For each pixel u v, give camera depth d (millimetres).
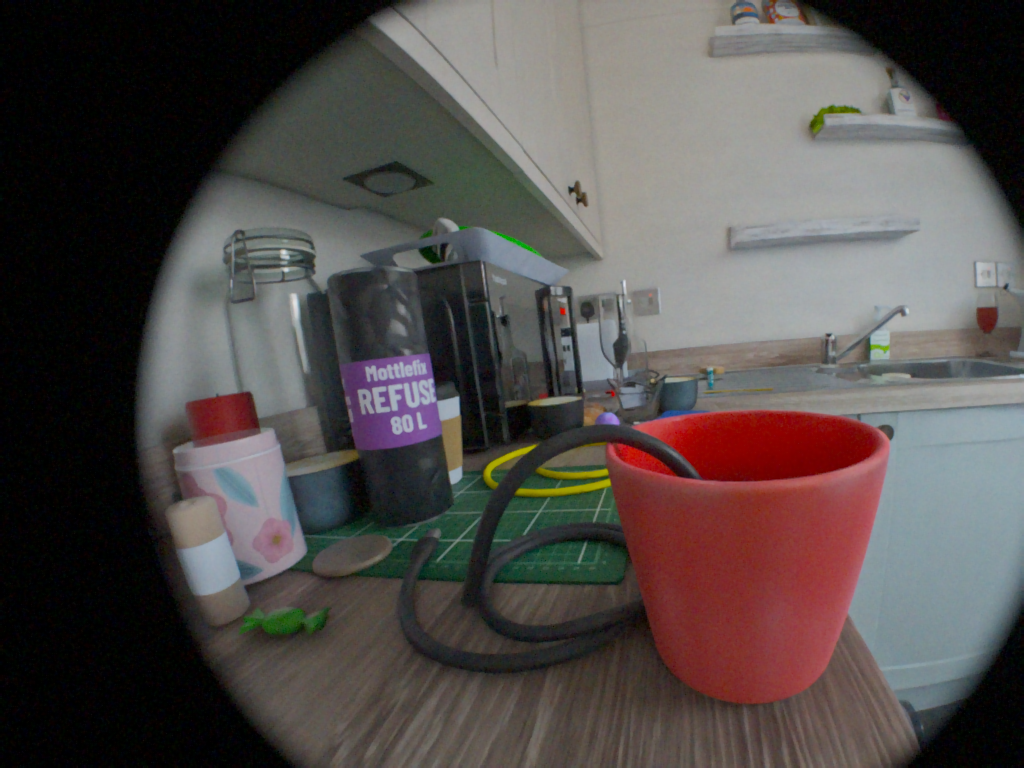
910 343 1216
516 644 187
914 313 1212
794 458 188
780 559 113
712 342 1346
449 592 234
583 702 150
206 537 196
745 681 134
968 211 1108
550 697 154
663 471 200
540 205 836
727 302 1311
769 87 1146
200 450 225
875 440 135
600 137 1268
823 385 873
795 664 130
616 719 141
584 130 1139
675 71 1183
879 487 120
